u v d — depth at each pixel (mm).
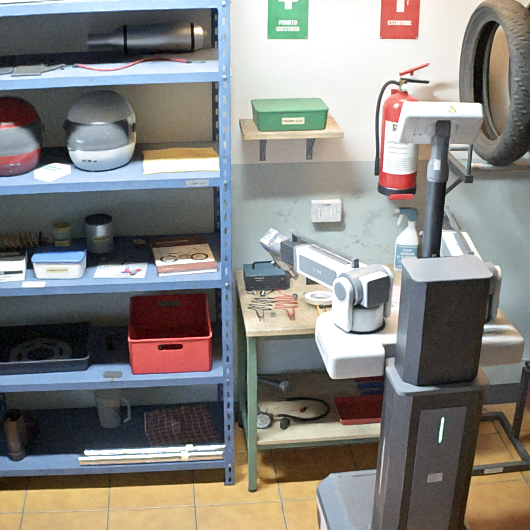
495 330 2630
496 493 3410
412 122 2319
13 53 3101
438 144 2342
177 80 2778
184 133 3307
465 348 2407
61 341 3457
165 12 3108
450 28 3249
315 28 3195
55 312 3556
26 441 3434
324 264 2693
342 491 3037
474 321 2374
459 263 2401
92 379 3218
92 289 3049
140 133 3287
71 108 2959
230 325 3165
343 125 3366
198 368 3270
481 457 3633
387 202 3521
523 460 3546
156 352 3222
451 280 2309
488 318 2697
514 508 3322
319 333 2655
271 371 3789
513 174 3532
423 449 2505
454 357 2414
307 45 3219
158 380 3232
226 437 3369
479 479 3496
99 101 2924
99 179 2907
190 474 3529
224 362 3227
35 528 3194
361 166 3444
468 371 2442
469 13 3232
